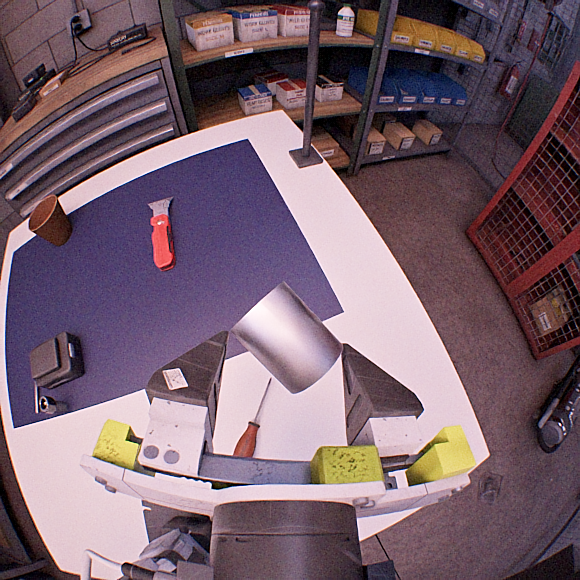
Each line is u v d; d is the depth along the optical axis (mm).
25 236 505
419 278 1315
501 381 1094
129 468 79
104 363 389
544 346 1100
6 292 436
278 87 1046
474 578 601
